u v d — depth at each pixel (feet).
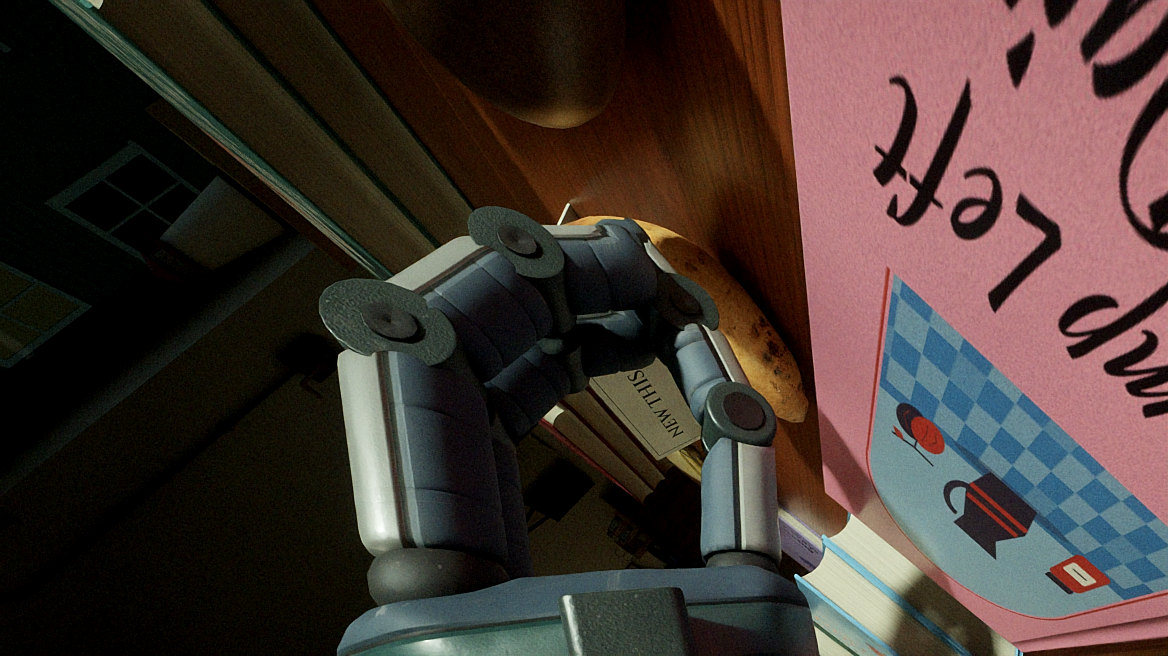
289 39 0.767
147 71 0.758
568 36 0.333
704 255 0.602
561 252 0.263
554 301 0.271
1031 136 0.168
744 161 0.466
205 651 6.401
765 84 0.385
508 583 0.230
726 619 0.262
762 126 0.420
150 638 5.817
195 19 0.687
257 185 3.655
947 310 0.259
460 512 0.221
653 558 15.203
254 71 0.750
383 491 0.205
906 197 0.218
